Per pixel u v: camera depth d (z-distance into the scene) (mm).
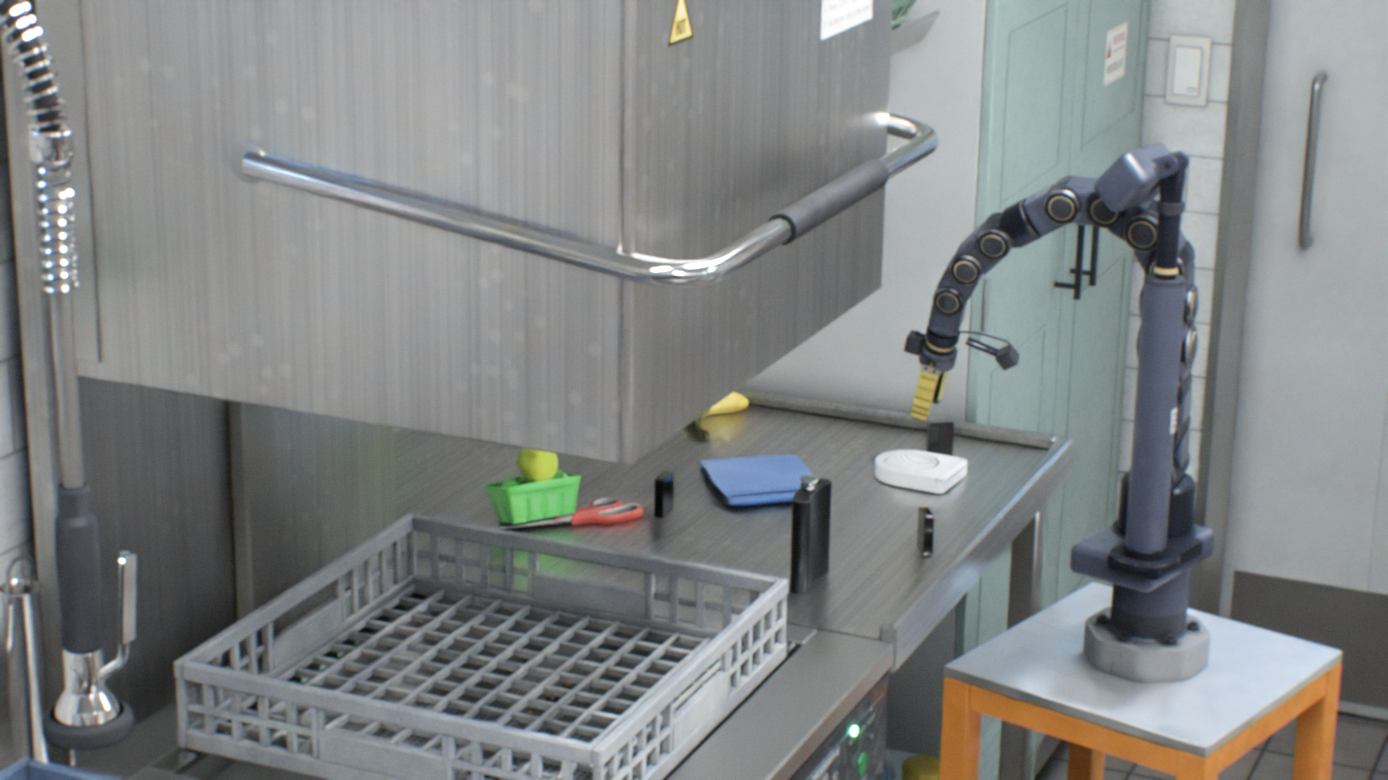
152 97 2422
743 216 2490
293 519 3035
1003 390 3915
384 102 2321
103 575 2696
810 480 3174
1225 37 4420
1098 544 3354
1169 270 3177
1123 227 3257
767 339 2596
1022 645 3499
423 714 2602
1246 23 4405
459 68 2281
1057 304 4144
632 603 3045
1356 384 4716
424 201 2319
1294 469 4808
